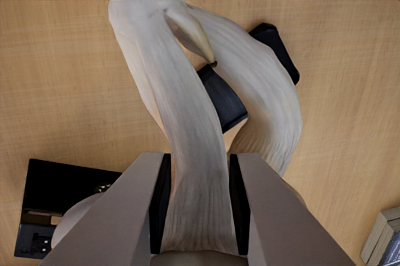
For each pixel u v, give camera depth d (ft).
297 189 1.593
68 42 1.002
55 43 0.993
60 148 1.170
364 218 1.865
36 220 0.958
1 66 0.984
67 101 1.092
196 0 1.036
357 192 1.726
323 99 1.360
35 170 1.120
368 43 1.279
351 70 1.323
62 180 1.131
